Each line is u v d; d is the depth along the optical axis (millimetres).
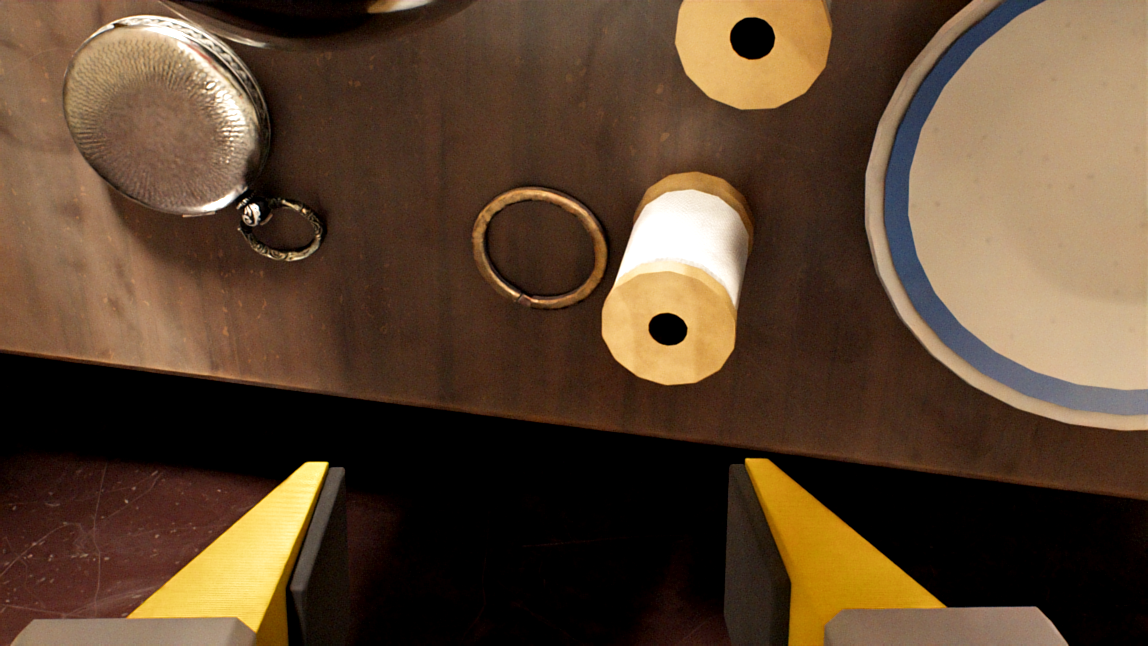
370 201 327
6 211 349
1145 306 298
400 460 417
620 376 340
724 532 393
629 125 304
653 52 294
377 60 307
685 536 391
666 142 305
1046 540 392
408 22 214
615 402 345
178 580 137
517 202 317
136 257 349
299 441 424
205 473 411
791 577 144
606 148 308
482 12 297
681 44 247
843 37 285
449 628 361
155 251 347
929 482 412
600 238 318
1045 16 263
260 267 343
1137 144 280
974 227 294
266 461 416
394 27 212
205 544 385
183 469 412
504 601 369
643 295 276
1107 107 277
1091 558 386
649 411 344
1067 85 276
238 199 324
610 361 338
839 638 120
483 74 304
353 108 315
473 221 325
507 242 326
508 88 305
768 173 304
